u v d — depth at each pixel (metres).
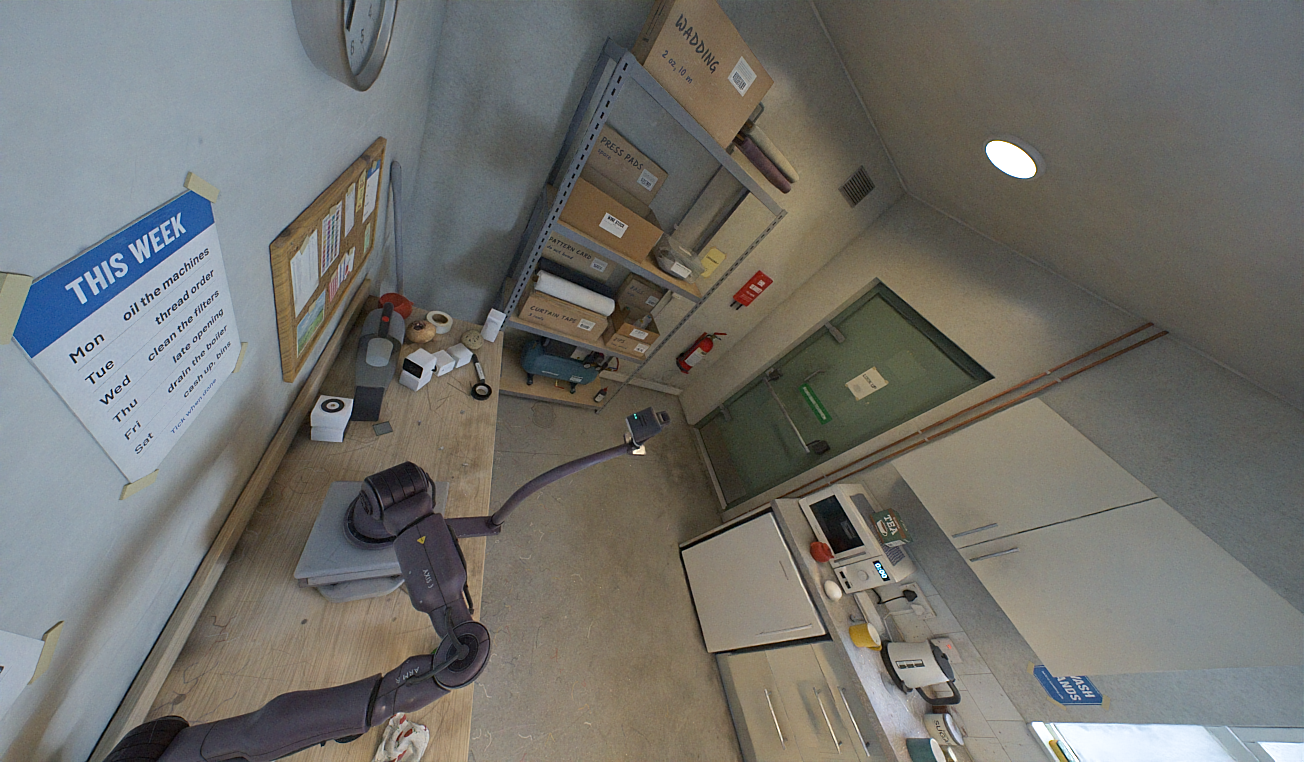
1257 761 1.031
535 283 1.647
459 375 1.127
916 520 1.721
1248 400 1.112
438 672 0.414
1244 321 0.949
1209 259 0.876
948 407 1.726
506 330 2.240
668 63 1.046
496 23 1.146
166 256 0.303
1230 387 1.142
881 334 2.168
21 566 0.258
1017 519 1.261
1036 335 1.536
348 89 0.569
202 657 0.524
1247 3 0.491
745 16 1.287
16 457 0.232
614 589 1.804
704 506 2.660
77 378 0.255
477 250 1.758
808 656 1.486
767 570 1.692
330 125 0.543
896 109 1.458
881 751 1.225
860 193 2.051
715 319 2.681
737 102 1.169
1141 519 1.057
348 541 0.586
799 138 1.706
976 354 1.687
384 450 0.854
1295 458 1.033
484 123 1.351
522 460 1.957
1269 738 1.028
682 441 3.035
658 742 1.489
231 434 0.519
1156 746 1.173
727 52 1.056
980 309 1.716
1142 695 1.138
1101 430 1.332
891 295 2.150
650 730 1.499
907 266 2.037
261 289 0.482
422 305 1.937
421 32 0.897
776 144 1.701
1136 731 1.208
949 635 1.527
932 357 1.922
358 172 0.686
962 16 0.860
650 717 1.531
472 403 1.090
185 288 0.336
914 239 2.042
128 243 0.264
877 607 1.687
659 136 1.542
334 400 0.748
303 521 0.686
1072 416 1.398
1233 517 1.087
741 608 1.755
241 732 0.346
